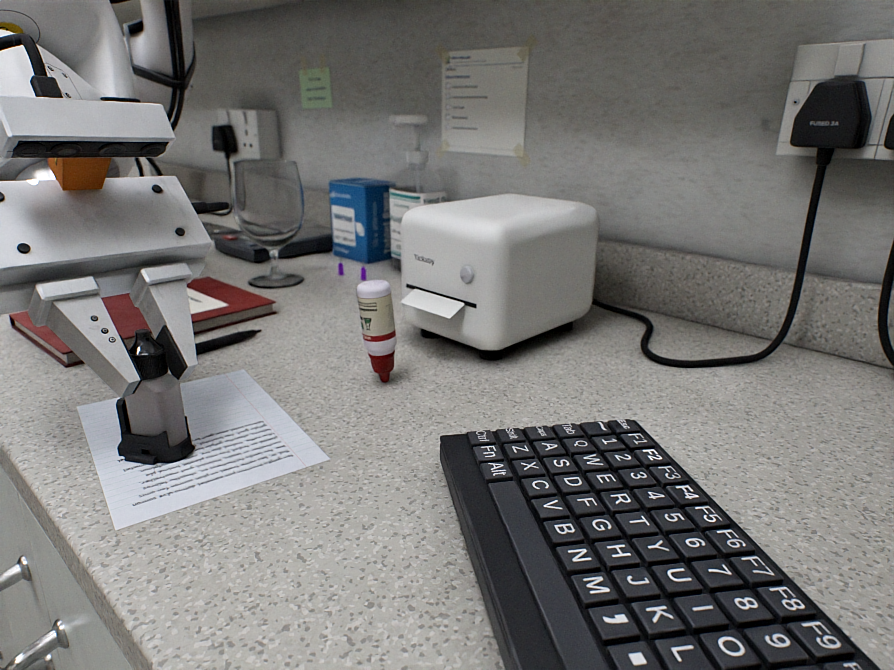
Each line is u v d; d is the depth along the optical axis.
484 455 0.369
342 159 1.067
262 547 0.331
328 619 0.286
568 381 0.530
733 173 0.627
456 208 0.575
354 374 0.541
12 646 0.807
